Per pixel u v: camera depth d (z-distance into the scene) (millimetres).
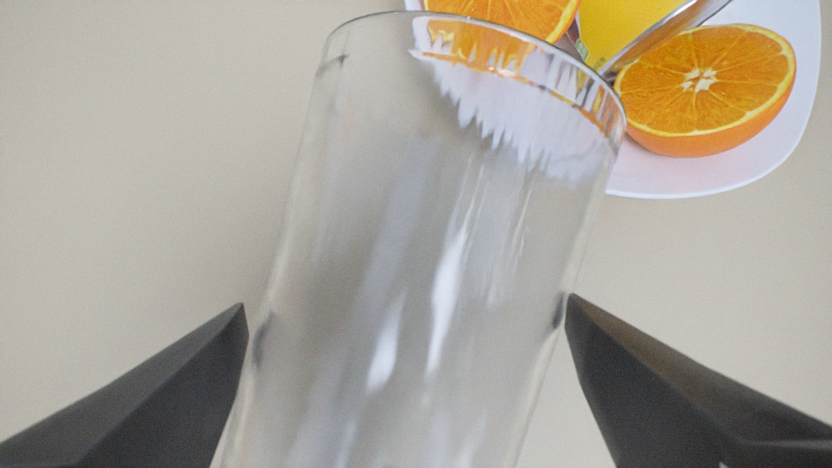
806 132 284
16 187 224
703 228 264
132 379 90
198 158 237
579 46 238
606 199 260
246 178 238
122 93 239
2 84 232
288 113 247
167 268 226
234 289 228
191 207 232
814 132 284
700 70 231
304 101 249
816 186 278
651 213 261
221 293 226
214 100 244
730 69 224
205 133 240
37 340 213
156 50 245
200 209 233
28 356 212
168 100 241
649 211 262
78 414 80
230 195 236
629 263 254
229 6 254
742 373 250
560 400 236
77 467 70
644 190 226
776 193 273
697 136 213
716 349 251
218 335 107
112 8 246
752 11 273
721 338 253
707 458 77
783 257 266
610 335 102
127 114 237
